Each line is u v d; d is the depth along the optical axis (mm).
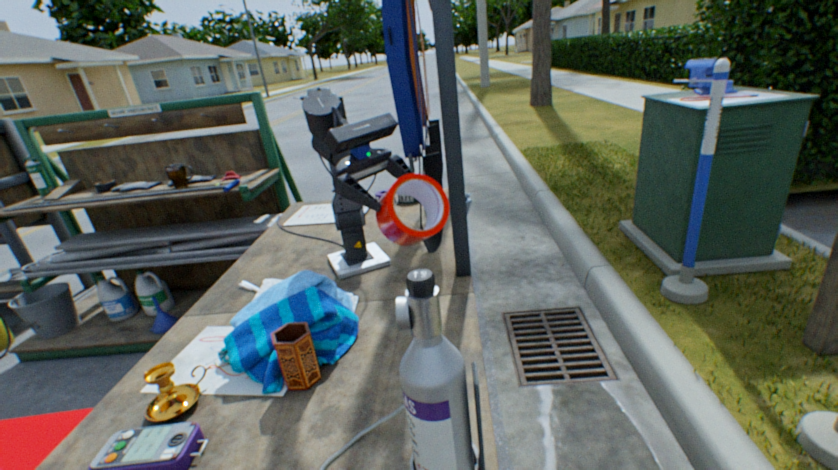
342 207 1132
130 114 2339
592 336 2140
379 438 649
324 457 628
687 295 2034
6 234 2731
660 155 2365
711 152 1811
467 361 786
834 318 1578
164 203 2623
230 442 673
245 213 2640
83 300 2914
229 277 1227
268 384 758
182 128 2365
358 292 1066
